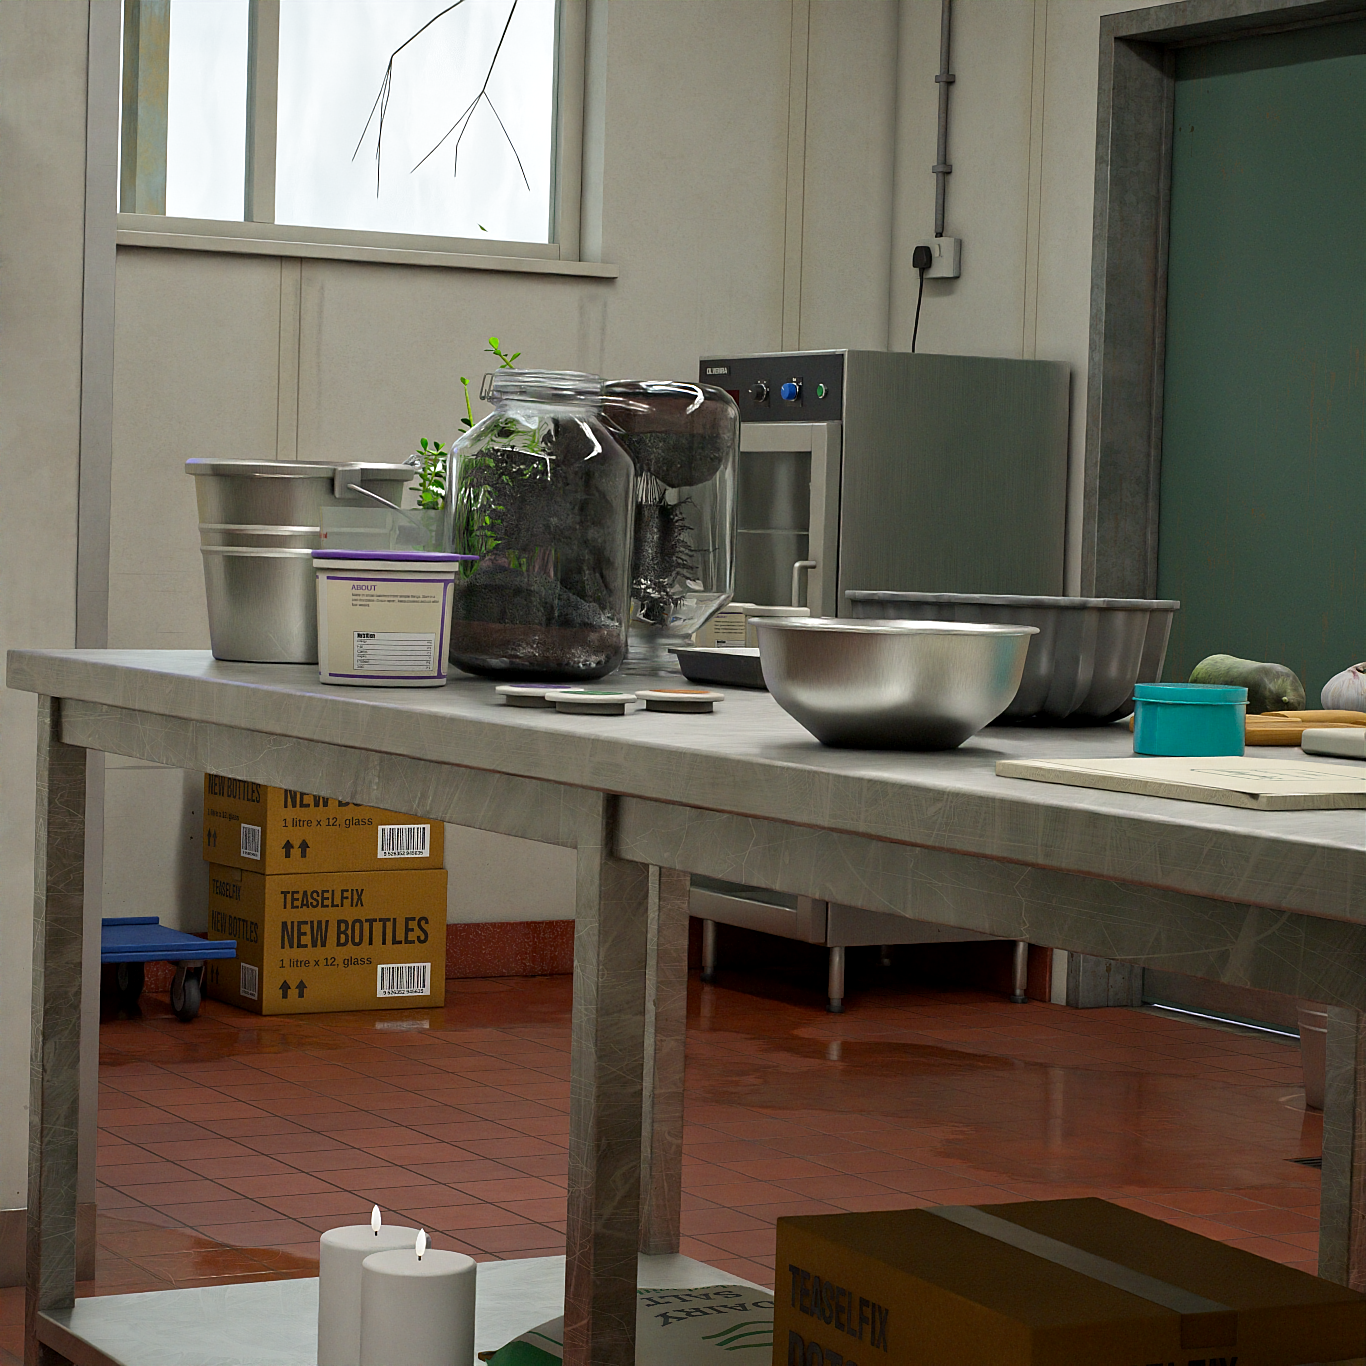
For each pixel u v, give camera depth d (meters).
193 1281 4.581
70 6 4.466
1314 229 7.000
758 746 2.371
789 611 3.483
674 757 2.355
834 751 2.343
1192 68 7.339
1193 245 7.336
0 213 4.436
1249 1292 2.570
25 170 4.449
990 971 7.678
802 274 7.941
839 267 7.989
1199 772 2.107
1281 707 2.759
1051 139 7.510
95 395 4.508
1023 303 7.598
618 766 2.422
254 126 7.383
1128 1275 2.613
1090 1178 5.491
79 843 3.519
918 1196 5.303
